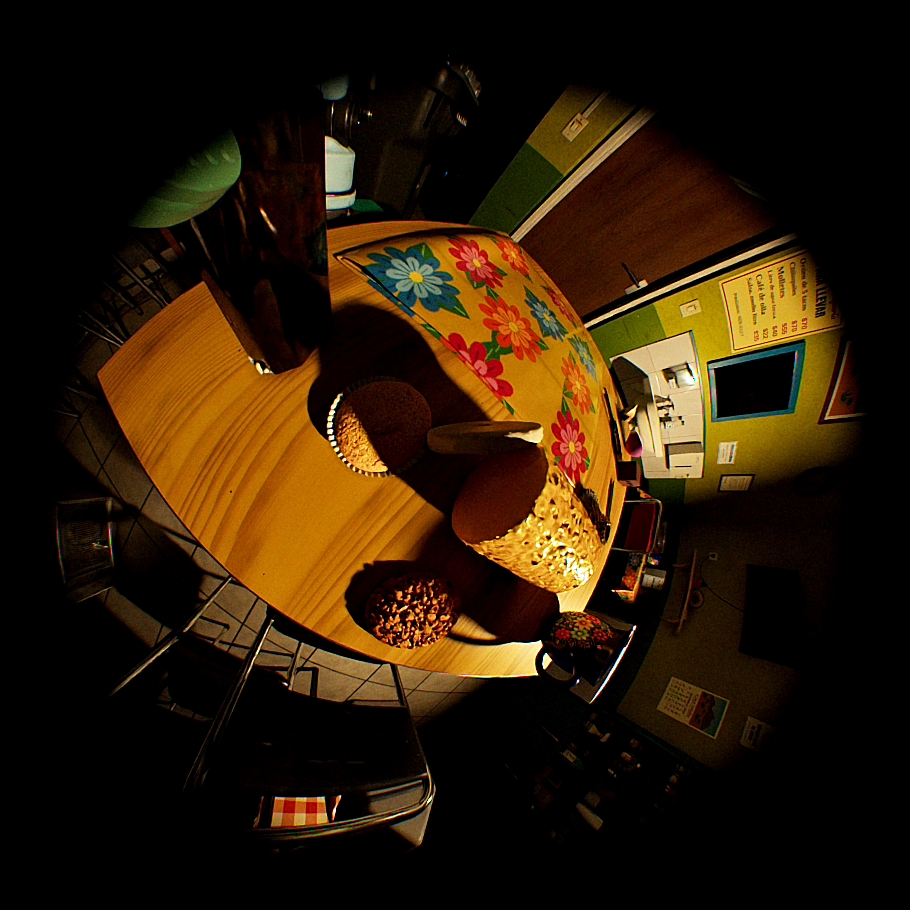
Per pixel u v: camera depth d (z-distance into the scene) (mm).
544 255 663
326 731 100
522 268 237
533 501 91
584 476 267
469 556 165
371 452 113
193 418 55
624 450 432
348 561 117
